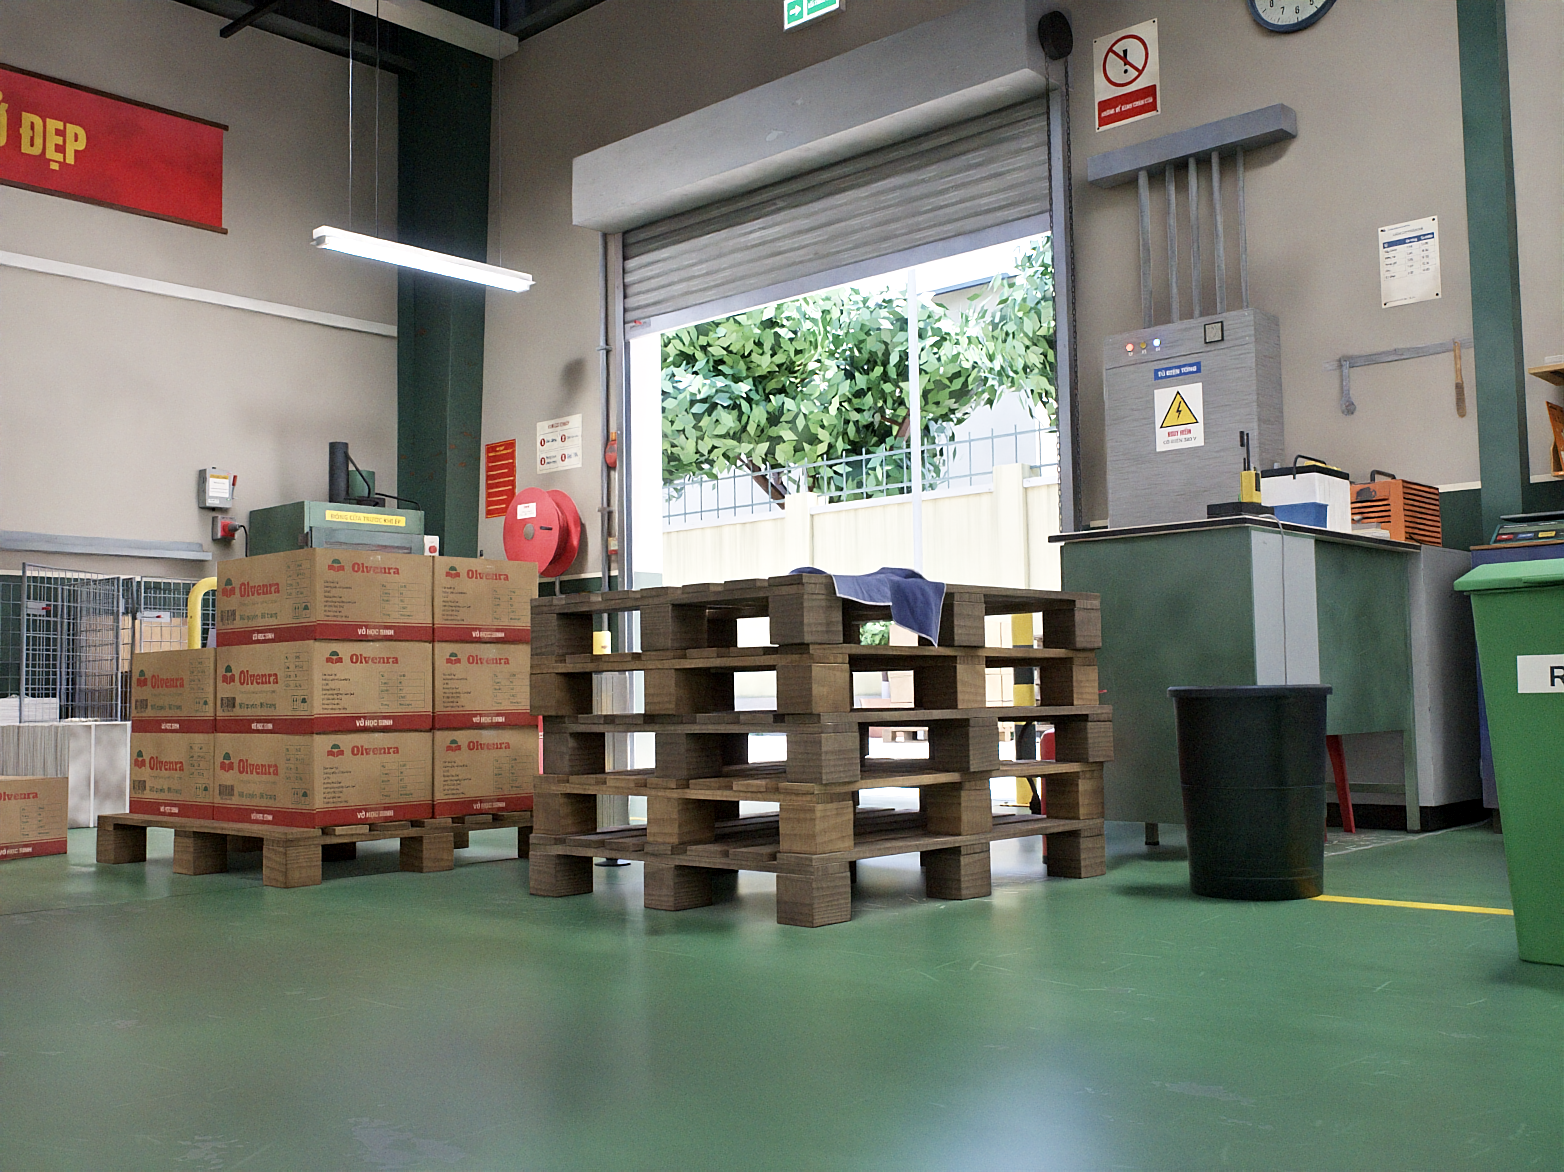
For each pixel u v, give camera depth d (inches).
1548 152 206.35
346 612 158.11
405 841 164.35
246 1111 67.94
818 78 278.08
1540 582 96.86
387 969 103.64
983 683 137.95
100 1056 79.18
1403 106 219.91
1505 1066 72.08
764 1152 60.48
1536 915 98.32
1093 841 149.07
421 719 163.87
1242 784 130.41
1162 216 245.43
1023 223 260.30
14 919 131.61
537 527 336.28
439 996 93.79
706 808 133.24
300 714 156.21
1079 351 254.85
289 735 157.72
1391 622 186.24
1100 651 167.23
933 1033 81.20
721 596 127.25
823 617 122.20
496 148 367.54
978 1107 66.52
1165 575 162.30
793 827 121.57
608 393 335.81
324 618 156.19
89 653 308.26
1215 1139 61.18
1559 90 205.74
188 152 338.60
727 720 128.02
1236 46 237.95
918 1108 66.53
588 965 103.85
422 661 164.44
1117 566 166.25
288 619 158.82
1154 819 161.96
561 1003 90.97
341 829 155.10
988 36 252.68
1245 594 156.10
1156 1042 78.23
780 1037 80.87
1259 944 107.68
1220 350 228.26
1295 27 229.85
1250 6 234.74
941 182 273.11
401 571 163.32
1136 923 118.39
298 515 328.65
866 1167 58.33
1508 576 98.82
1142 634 163.85
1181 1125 63.24
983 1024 83.19
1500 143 206.81
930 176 275.04
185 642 328.25
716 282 311.06
